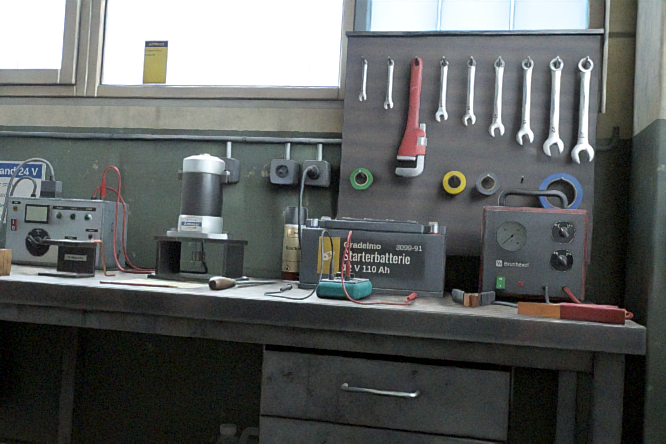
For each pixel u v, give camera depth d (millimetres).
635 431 1701
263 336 1412
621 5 1959
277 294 1486
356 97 2034
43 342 2299
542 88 1925
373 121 2021
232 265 1789
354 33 2030
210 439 2165
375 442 1338
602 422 1259
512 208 1652
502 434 1290
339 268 1708
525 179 1925
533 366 1300
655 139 1654
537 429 1963
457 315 1282
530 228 1638
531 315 1321
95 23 2382
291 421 1375
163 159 2234
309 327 1340
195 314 1389
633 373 1756
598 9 2048
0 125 2365
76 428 2153
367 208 2015
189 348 2191
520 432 1972
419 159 1939
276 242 2144
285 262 1940
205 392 2174
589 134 1894
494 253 1653
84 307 1441
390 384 1337
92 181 2284
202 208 1764
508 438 1302
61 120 2317
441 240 1667
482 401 1300
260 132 2169
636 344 1215
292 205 2138
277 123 2158
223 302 1378
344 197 2030
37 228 2036
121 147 2267
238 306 1371
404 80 2006
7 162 2349
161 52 2354
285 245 1945
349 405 1352
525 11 2111
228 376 2160
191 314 1391
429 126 1986
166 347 2207
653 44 1717
